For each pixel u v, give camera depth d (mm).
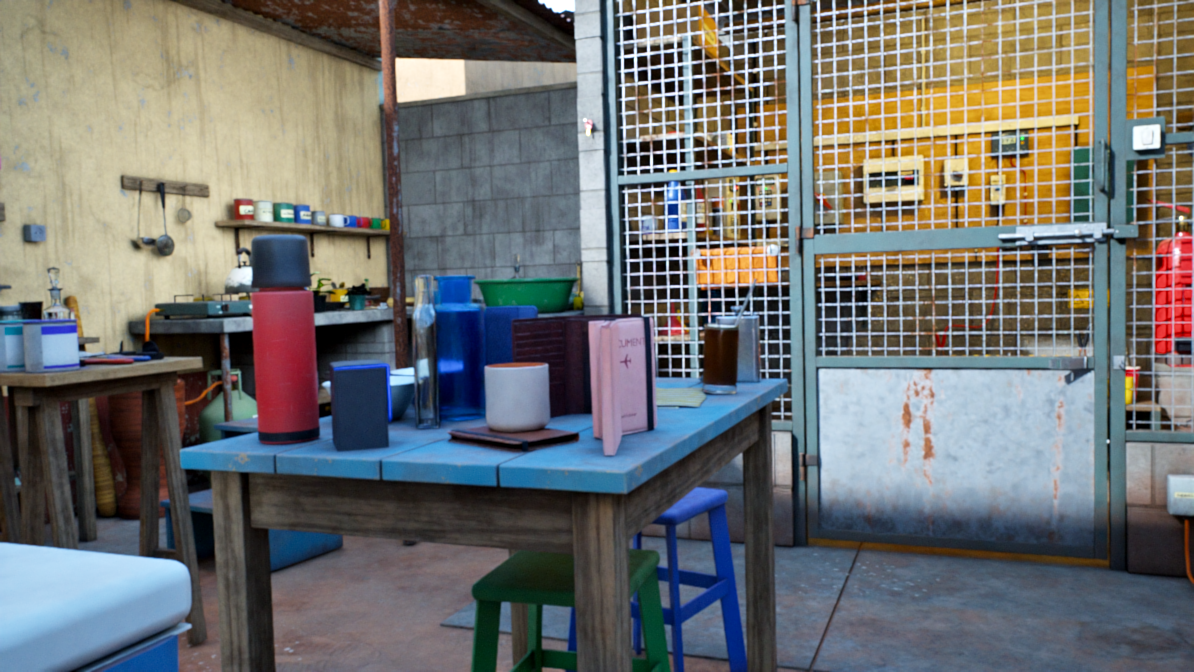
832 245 3125
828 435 3184
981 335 4765
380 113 6114
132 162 4313
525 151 5747
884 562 3020
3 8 3749
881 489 3131
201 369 4687
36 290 3868
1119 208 2808
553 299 3456
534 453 1069
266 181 5127
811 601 2676
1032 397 2942
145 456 2506
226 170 4854
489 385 1158
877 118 4862
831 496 3194
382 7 3300
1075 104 4523
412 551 3341
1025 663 2211
